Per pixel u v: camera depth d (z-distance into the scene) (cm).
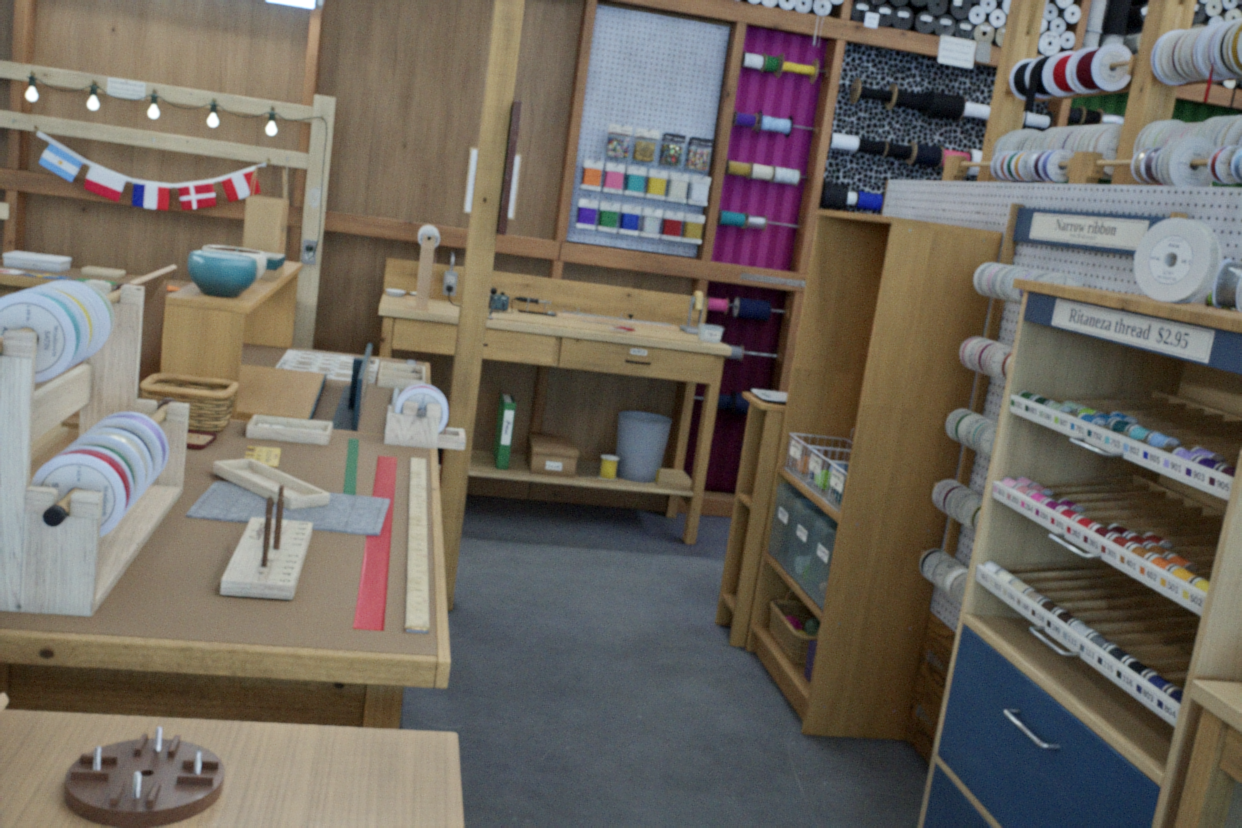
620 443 526.9
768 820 294.6
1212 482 177.1
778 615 387.4
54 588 137.6
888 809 309.0
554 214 552.3
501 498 558.6
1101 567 248.7
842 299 387.7
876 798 314.1
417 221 542.5
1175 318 185.6
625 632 408.6
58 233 517.9
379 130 531.8
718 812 295.1
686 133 552.2
